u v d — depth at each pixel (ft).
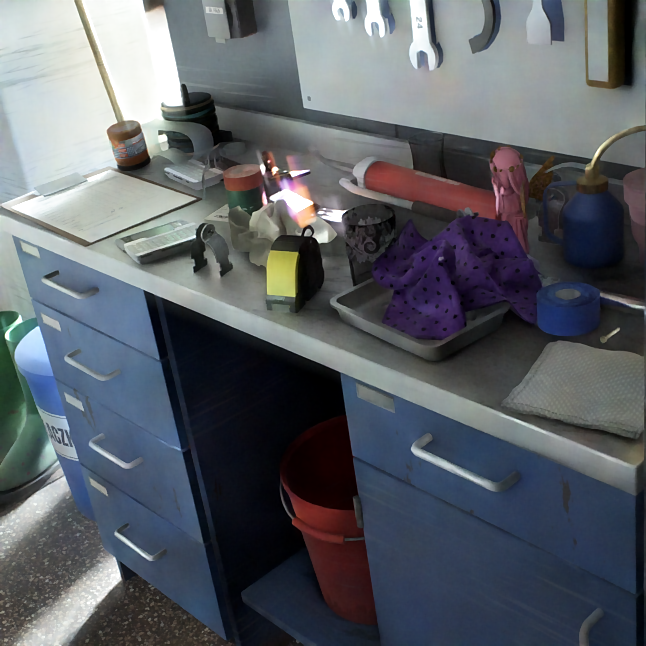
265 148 6.664
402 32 5.508
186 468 6.015
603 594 3.833
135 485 6.663
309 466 6.356
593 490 3.648
